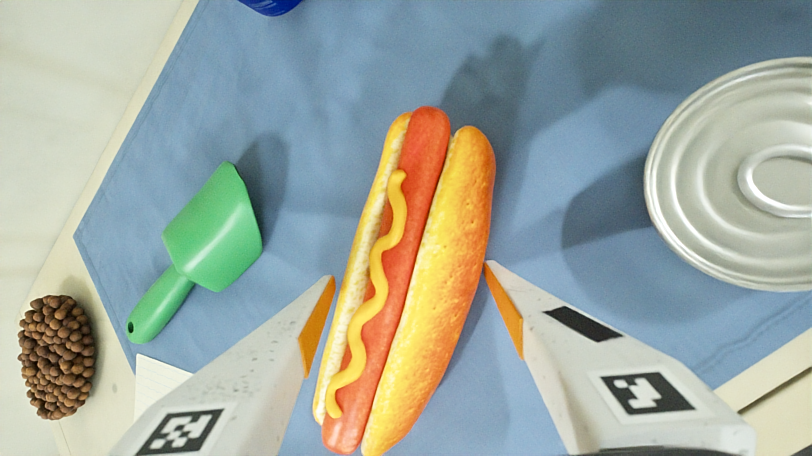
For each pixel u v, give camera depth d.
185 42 0.321
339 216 0.248
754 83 0.131
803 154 0.124
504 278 0.172
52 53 0.304
